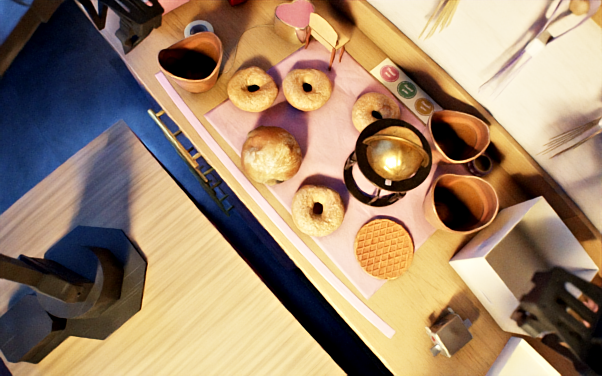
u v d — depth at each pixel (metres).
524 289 0.543
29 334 0.513
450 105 0.613
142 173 0.663
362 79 0.637
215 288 0.612
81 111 1.531
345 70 0.640
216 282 0.615
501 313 0.495
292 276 1.392
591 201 0.504
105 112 1.538
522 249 0.563
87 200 0.639
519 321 0.297
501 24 0.447
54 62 1.597
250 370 0.577
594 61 0.374
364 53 0.655
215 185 0.896
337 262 0.536
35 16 0.266
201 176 0.778
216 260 0.626
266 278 1.382
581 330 0.246
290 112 0.606
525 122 0.522
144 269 0.603
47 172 1.435
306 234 0.545
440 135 0.601
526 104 0.499
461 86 0.583
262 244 1.420
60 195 0.637
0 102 1.514
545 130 0.500
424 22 0.554
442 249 0.555
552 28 0.393
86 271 0.526
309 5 0.626
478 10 0.461
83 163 0.660
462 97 0.577
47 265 0.475
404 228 0.560
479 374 0.500
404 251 0.542
